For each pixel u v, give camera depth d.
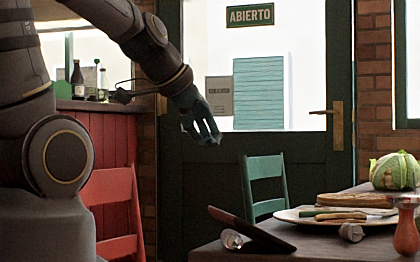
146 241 3.399
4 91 0.790
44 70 0.830
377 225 1.207
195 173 3.326
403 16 2.988
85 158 0.837
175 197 3.353
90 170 0.852
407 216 0.993
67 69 3.654
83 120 2.945
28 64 0.810
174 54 1.071
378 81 2.970
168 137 3.368
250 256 1.026
